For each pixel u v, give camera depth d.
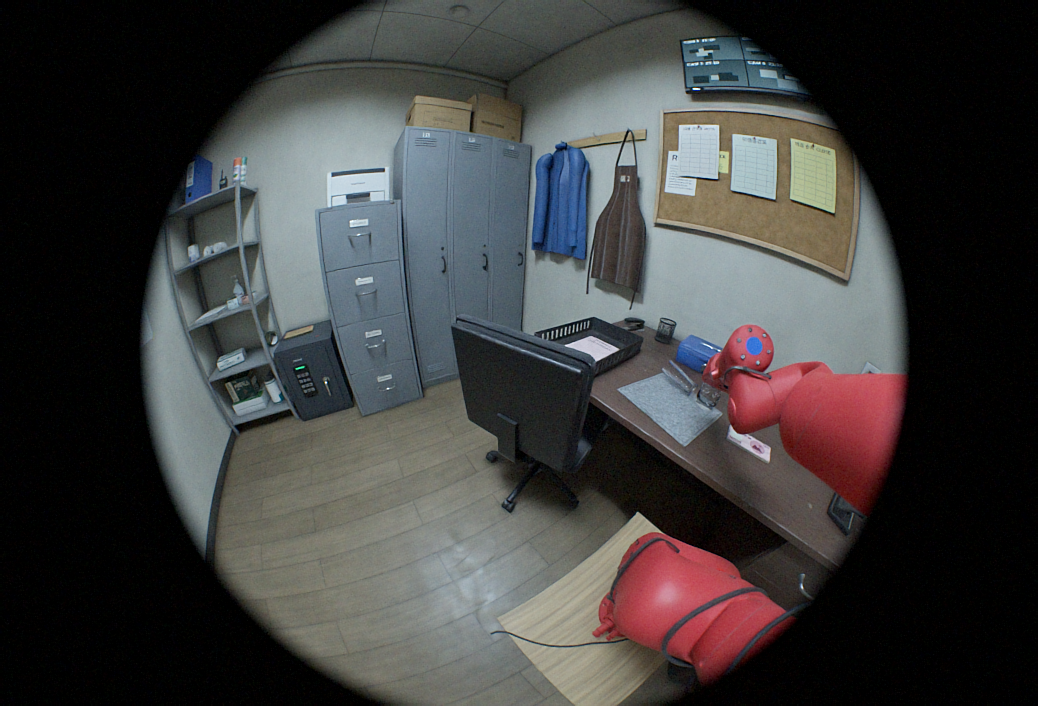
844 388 0.069
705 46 0.317
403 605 0.538
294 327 1.345
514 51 0.917
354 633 0.362
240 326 1.034
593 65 0.805
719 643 0.051
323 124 0.853
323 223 0.883
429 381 1.782
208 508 0.400
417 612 0.527
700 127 0.600
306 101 0.666
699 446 0.480
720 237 0.758
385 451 1.225
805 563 0.169
